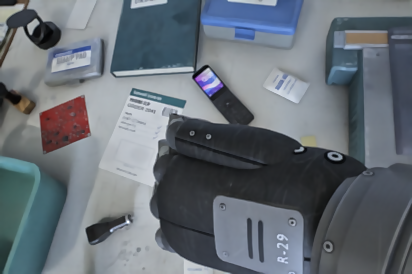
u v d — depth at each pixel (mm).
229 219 120
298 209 104
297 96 408
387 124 314
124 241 399
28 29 577
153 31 477
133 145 442
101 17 542
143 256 387
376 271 72
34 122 498
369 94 329
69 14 564
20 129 500
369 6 430
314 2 453
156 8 491
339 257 80
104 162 443
